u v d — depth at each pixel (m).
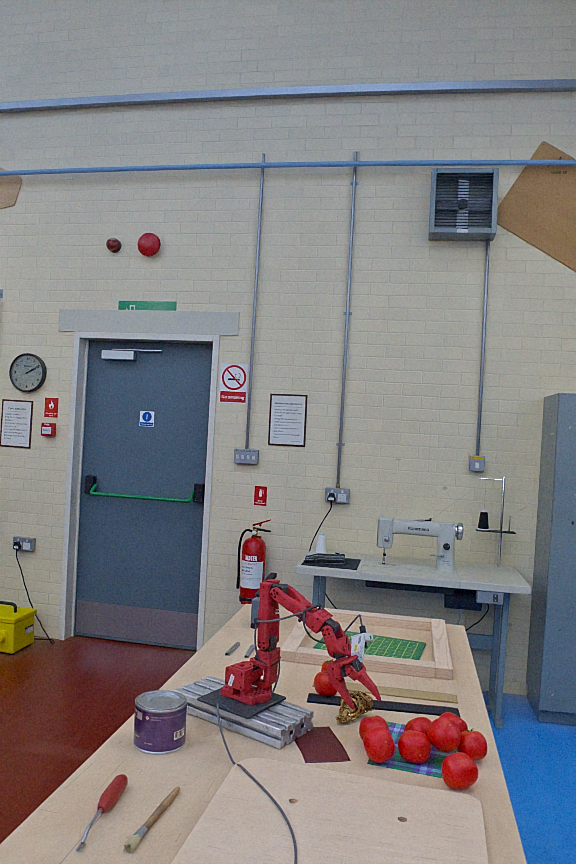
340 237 4.063
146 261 4.291
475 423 3.909
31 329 4.437
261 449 4.142
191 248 4.236
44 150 4.434
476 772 1.155
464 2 3.935
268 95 4.098
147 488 4.383
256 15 4.172
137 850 0.944
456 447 3.928
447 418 3.939
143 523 4.386
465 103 3.932
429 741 1.254
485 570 3.668
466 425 3.919
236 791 1.107
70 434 4.366
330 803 1.086
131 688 3.642
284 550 4.111
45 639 4.347
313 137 4.098
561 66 3.831
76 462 4.416
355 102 4.052
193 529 4.323
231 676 1.393
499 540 3.787
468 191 3.772
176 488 4.346
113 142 4.342
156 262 4.279
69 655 4.091
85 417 4.468
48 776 2.668
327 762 1.243
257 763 1.207
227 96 4.140
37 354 4.428
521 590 3.305
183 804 1.073
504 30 3.892
